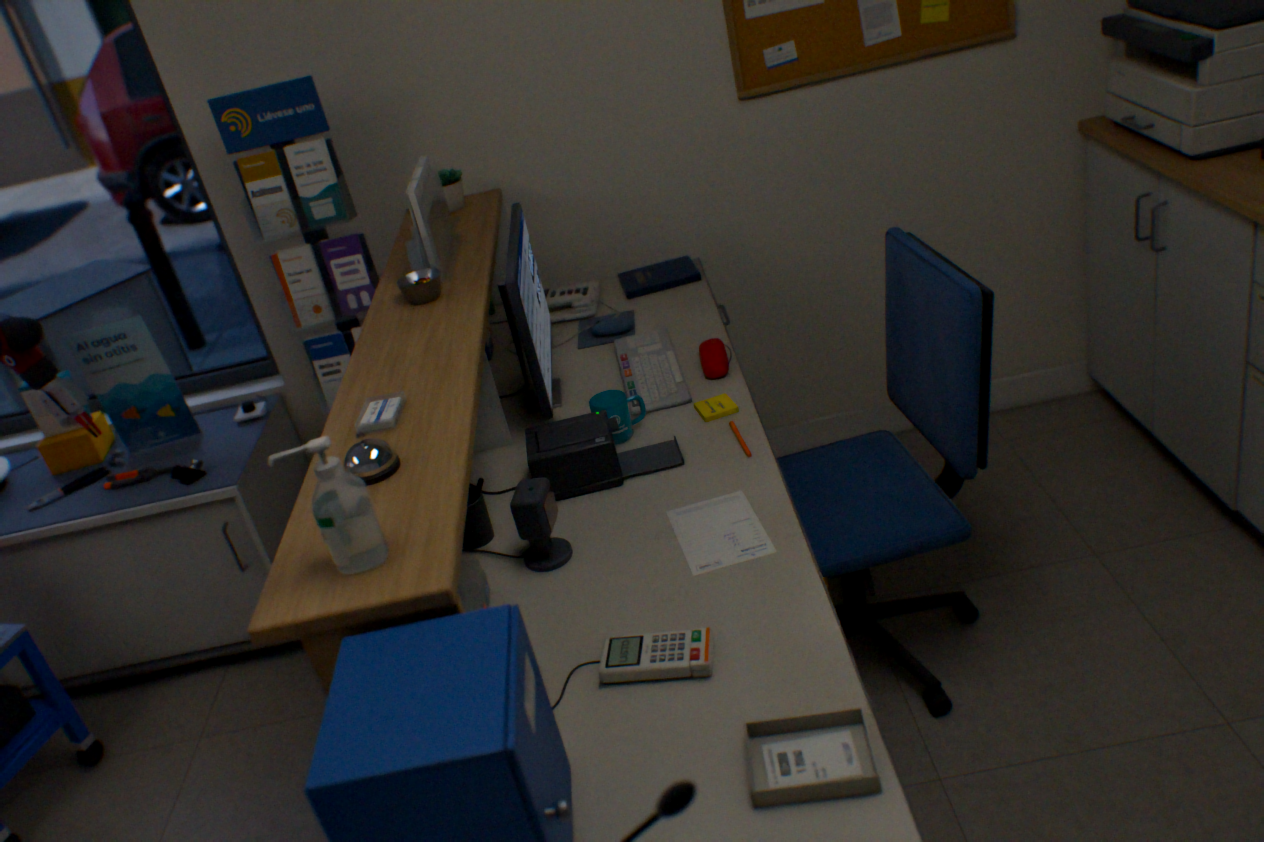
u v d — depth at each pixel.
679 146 2.998
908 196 3.101
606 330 2.728
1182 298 2.658
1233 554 2.645
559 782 1.365
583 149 2.988
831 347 3.313
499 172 3.005
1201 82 2.455
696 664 1.577
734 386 2.365
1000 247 3.189
